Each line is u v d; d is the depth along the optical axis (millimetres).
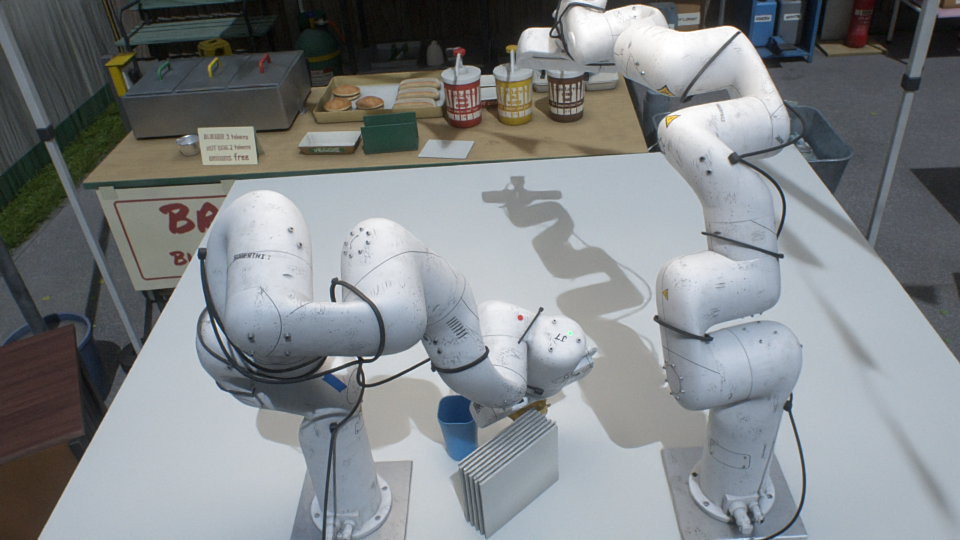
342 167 2349
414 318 744
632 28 1092
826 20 4962
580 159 2082
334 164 2369
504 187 1986
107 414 1398
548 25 5214
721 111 953
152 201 2434
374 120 2433
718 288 912
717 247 942
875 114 4101
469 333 874
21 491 1325
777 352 944
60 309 3196
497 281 1645
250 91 2518
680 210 1824
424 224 1865
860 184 3515
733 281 916
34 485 1331
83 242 3646
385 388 1398
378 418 1336
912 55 2067
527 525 1130
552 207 1883
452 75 2438
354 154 2416
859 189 3479
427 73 2860
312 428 1011
